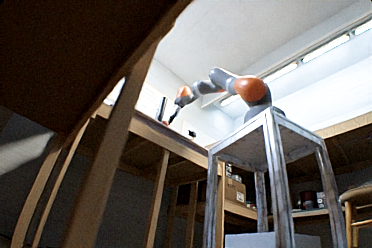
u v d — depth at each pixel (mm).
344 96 2134
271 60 2194
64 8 348
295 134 785
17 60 472
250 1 1814
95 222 259
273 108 931
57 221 1208
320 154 825
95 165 289
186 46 2340
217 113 3137
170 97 2476
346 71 2234
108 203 1498
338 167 1675
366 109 1857
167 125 1329
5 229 967
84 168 1469
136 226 1583
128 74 417
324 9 1739
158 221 1740
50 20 370
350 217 995
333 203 690
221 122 3122
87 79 513
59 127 763
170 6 310
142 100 2125
